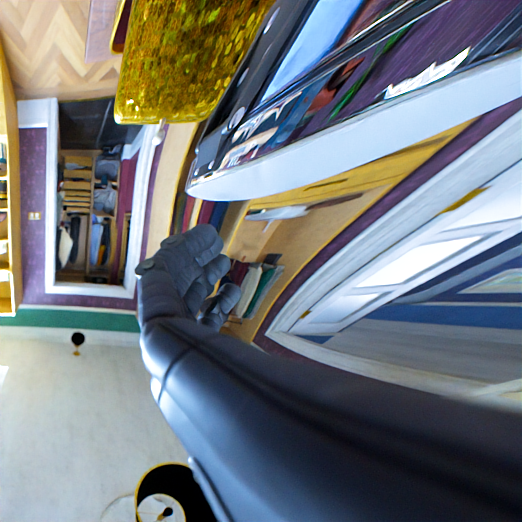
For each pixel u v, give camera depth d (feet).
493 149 4.578
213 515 2.760
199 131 5.530
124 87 0.925
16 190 6.669
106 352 9.973
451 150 4.892
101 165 8.605
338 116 0.444
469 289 11.990
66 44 4.388
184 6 0.867
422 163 5.074
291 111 0.466
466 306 11.990
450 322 12.163
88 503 4.729
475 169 4.665
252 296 6.828
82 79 4.984
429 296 8.193
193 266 0.271
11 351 9.983
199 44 0.904
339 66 0.436
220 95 0.973
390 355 10.239
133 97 0.937
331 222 5.709
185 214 5.792
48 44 4.384
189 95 0.956
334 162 0.599
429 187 4.895
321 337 9.287
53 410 7.173
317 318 6.376
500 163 4.624
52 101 5.477
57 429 6.558
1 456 5.783
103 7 1.070
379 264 5.406
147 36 0.878
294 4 0.474
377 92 0.427
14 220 7.030
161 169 5.941
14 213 6.891
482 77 0.429
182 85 0.940
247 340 8.140
